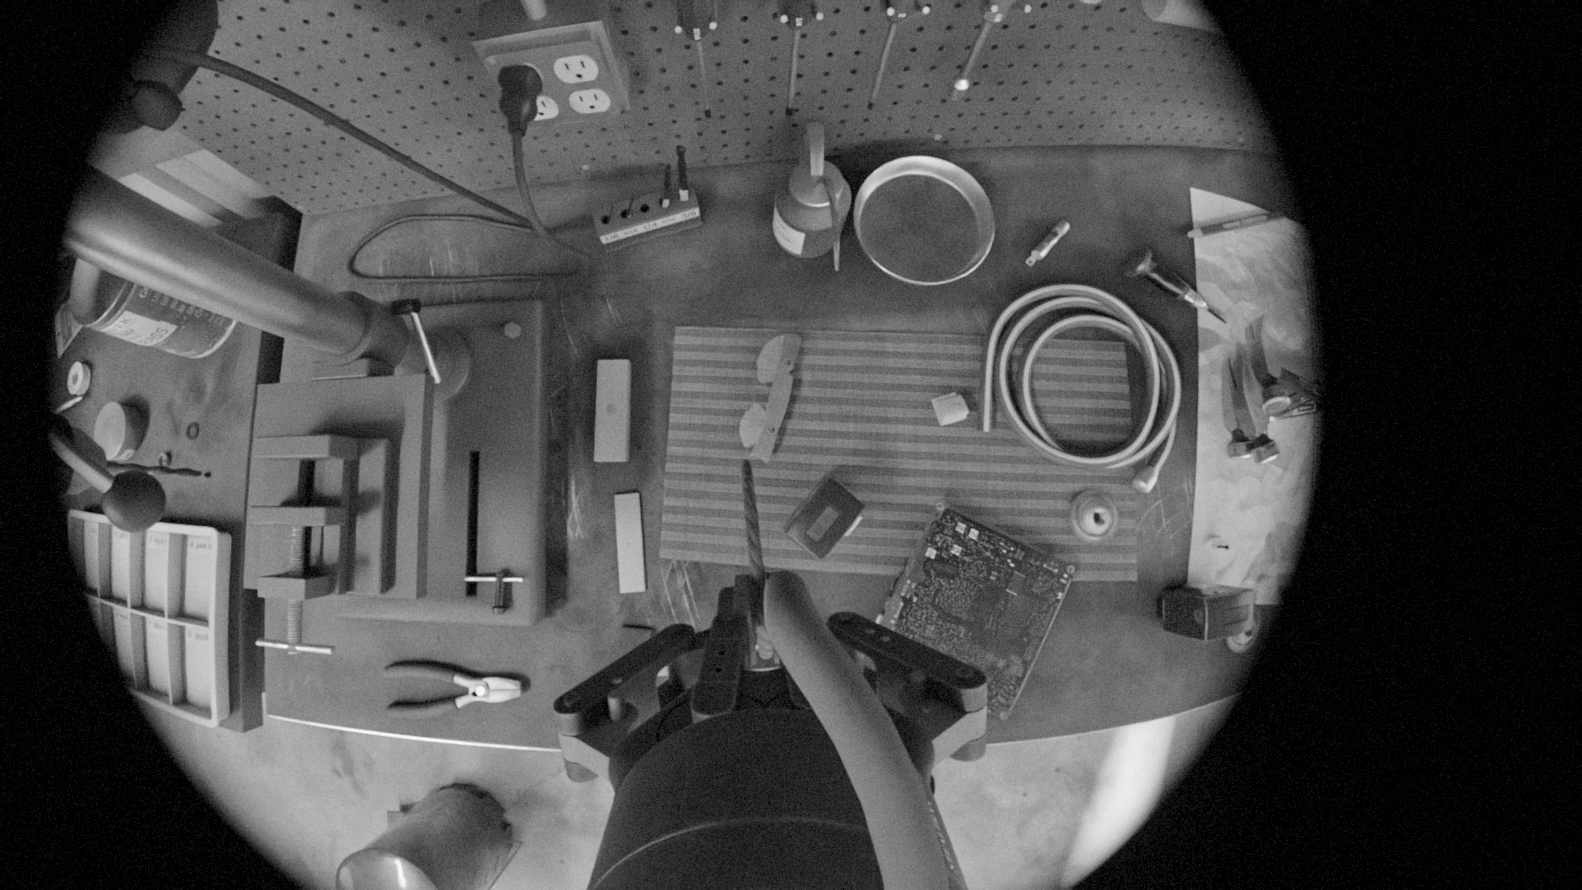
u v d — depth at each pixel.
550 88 0.442
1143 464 0.530
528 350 0.598
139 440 0.690
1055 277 0.581
